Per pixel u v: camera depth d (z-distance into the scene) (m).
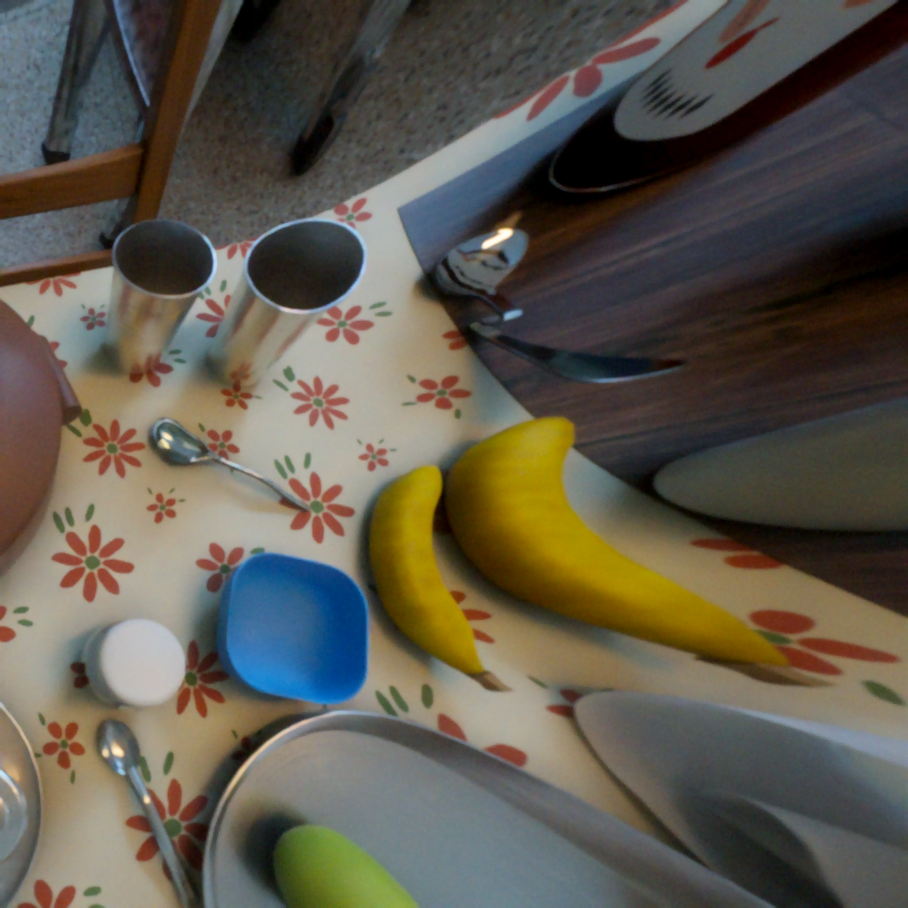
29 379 0.288
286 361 0.429
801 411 0.401
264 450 0.404
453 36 1.540
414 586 0.339
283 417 0.413
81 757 0.337
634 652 0.360
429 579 0.340
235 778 0.310
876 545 0.379
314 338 0.436
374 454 0.403
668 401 0.407
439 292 0.444
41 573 0.374
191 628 0.362
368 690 0.348
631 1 1.502
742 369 0.411
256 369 0.392
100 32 1.284
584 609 0.346
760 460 0.367
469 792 0.332
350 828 0.323
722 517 0.380
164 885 0.314
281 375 0.425
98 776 0.333
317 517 0.387
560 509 0.353
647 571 0.343
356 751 0.335
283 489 0.383
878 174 0.439
